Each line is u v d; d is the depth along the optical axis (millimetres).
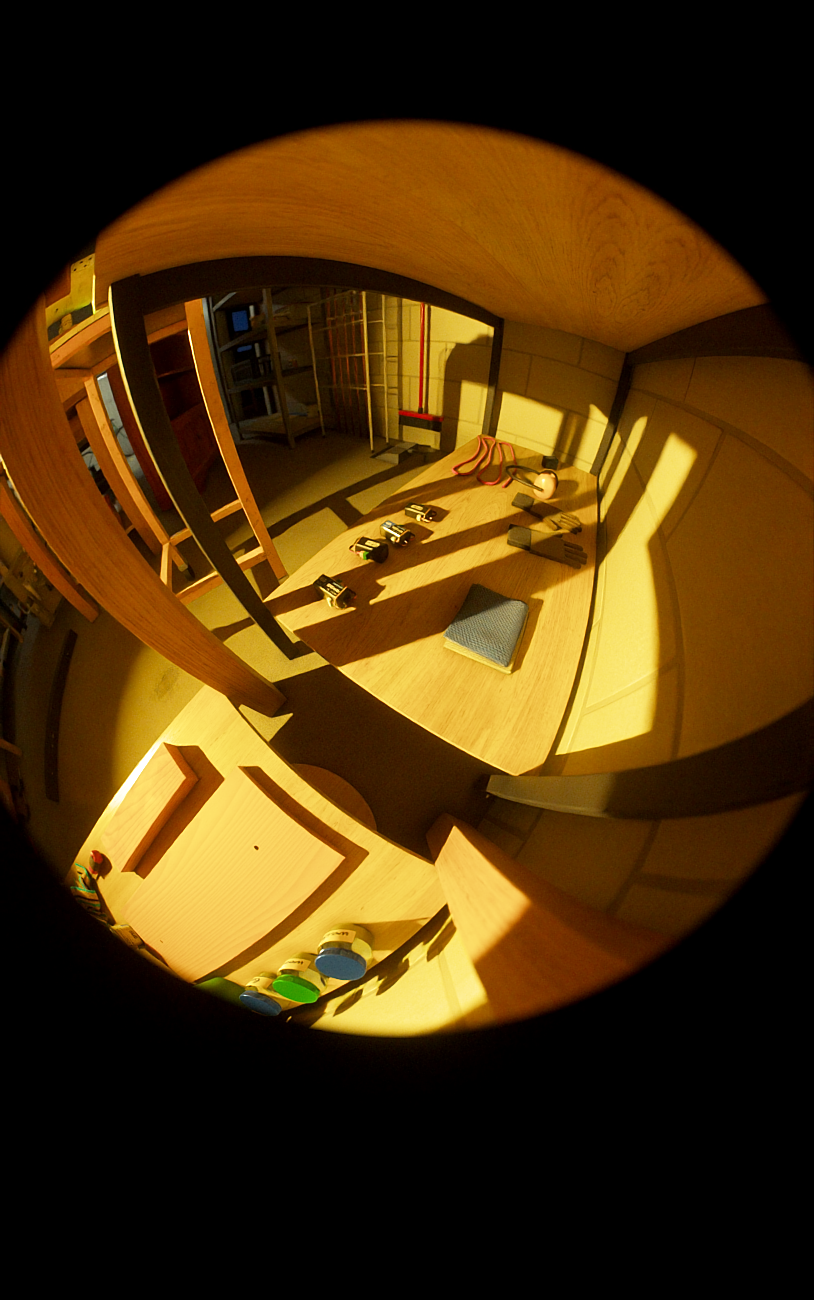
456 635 456
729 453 119
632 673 254
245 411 2965
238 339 1062
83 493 105
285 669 623
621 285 114
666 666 187
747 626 81
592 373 717
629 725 200
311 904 155
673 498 273
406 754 496
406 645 464
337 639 470
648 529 358
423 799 426
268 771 305
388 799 426
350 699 580
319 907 153
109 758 326
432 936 122
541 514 709
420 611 511
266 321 885
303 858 205
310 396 1715
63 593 470
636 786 93
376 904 167
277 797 279
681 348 142
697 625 155
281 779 300
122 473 431
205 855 165
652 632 247
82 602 578
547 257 130
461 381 1115
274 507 1108
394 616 504
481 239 128
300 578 566
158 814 176
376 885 193
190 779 249
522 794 245
